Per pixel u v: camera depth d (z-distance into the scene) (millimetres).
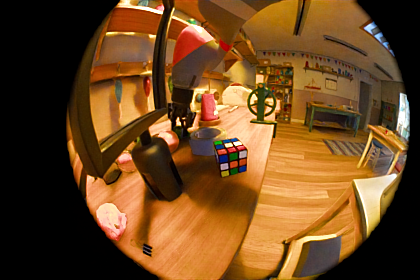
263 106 506
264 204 772
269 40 2120
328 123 2394
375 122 1606
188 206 119
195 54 219
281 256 253
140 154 90
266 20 1250
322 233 309
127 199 81
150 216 78
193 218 101
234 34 187
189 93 285
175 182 132
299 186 911
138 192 110
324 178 916
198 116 702
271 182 1037
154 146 108
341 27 561
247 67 2258
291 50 2521
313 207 608
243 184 174
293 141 1965
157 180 103
